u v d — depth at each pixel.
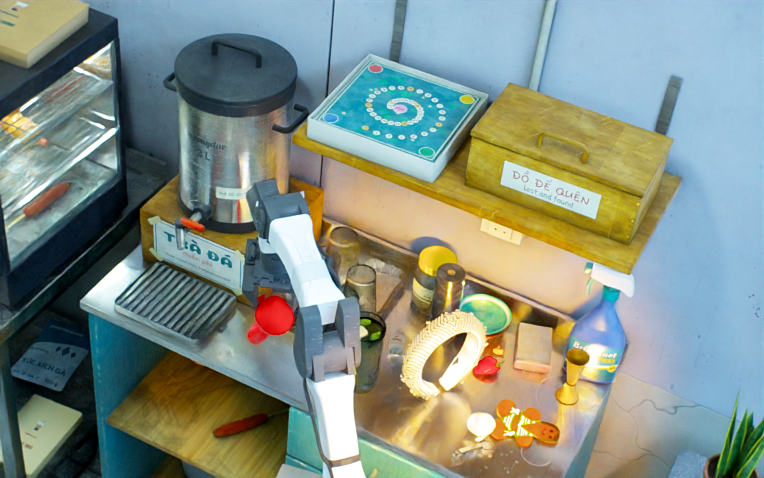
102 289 2.554
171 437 2.746
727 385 2.490
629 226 2.082
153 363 2.883
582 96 2.268
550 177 2.096
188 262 2.564
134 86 2.786
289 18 2.476
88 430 3.044
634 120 2.246
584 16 2.175
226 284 2.548
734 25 2.058
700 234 2.318
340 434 1.974
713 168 2.227
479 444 2.329
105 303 2.525
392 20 2.366
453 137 2.232
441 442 2.337
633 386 2.606
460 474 2.286
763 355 2.408
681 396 2.561
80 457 3.230
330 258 1.993
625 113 2.247
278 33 2.511
